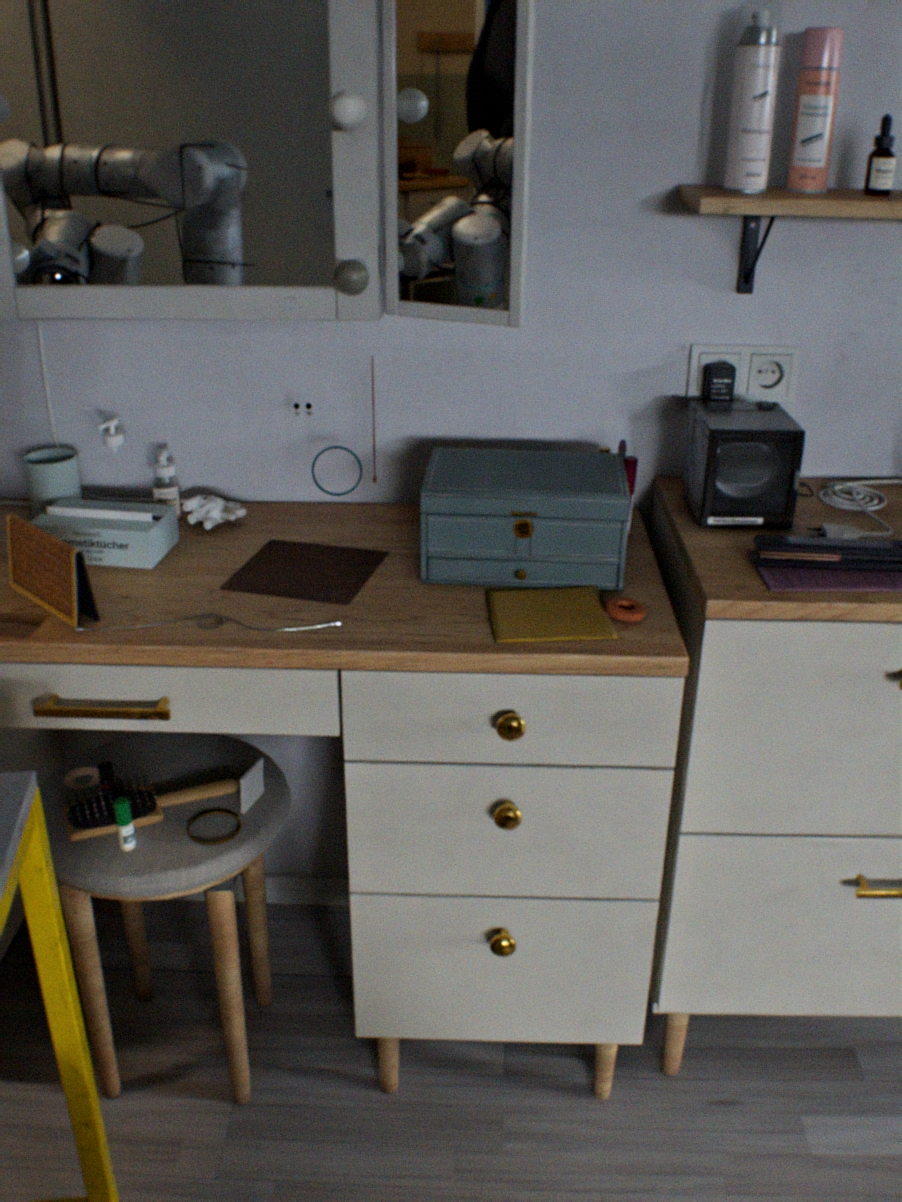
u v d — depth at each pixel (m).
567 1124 1.580
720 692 1.316
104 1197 1.214
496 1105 1.610
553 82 1.431
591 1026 1.493
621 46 1.410
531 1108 1.605
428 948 1.443
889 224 1.490
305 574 1.440
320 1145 1.546
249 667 1.280
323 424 1.635
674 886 1.439
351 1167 1.515
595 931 1.423
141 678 1.287
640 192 1.485
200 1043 1.708
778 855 1.413
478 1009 1.486
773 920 1.458
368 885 1.403
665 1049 1.639
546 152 1.468
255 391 1.617
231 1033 1.540
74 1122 1.161
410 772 1.329
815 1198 1.469
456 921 1.423
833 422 1.609
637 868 1.379
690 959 1.490
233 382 1.612
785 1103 1.611
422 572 1.413
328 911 1.982
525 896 1.409
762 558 1.333
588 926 1.420
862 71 1.412
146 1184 1.485
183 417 1.637
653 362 1.581
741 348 1.560
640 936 1.424
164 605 1.359
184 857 1.391
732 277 1.528
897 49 1.399
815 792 1.372
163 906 1.988
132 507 1.514
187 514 1.629
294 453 1.655
